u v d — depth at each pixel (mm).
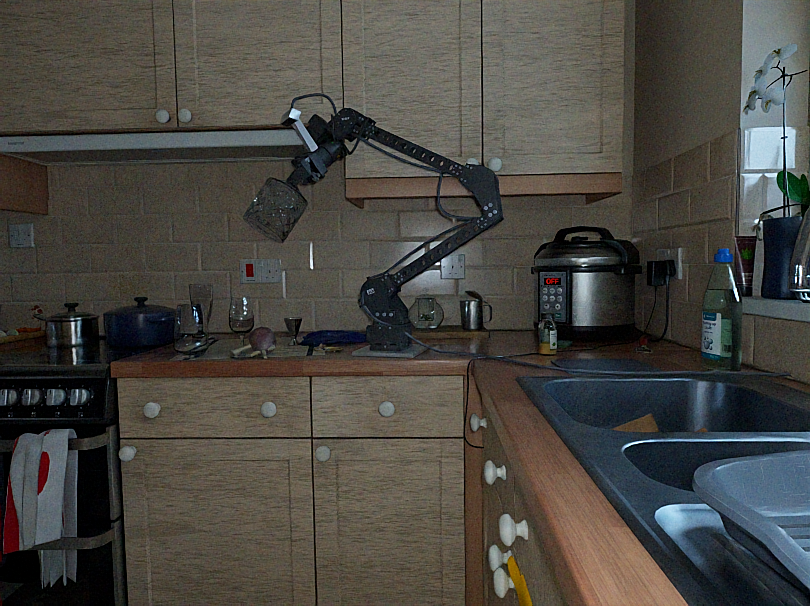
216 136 1637
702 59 1396
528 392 966
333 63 1578
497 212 1320
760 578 403
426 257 1407
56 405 1371
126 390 1398
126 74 1609
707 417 1050
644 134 1774
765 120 1229
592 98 1560
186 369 1367
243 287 1948
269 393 1383
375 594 1413
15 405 1375
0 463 1357
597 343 1571
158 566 1432
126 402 1400
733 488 466
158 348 1604
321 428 1384
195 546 1424
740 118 1231
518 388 1014
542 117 1569
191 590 1432
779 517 458
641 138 1799
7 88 1626
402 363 1344
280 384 1381
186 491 1415
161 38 1593
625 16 1842
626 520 482
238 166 1920
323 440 1386
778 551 354
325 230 1922
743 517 387
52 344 1738
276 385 1381
